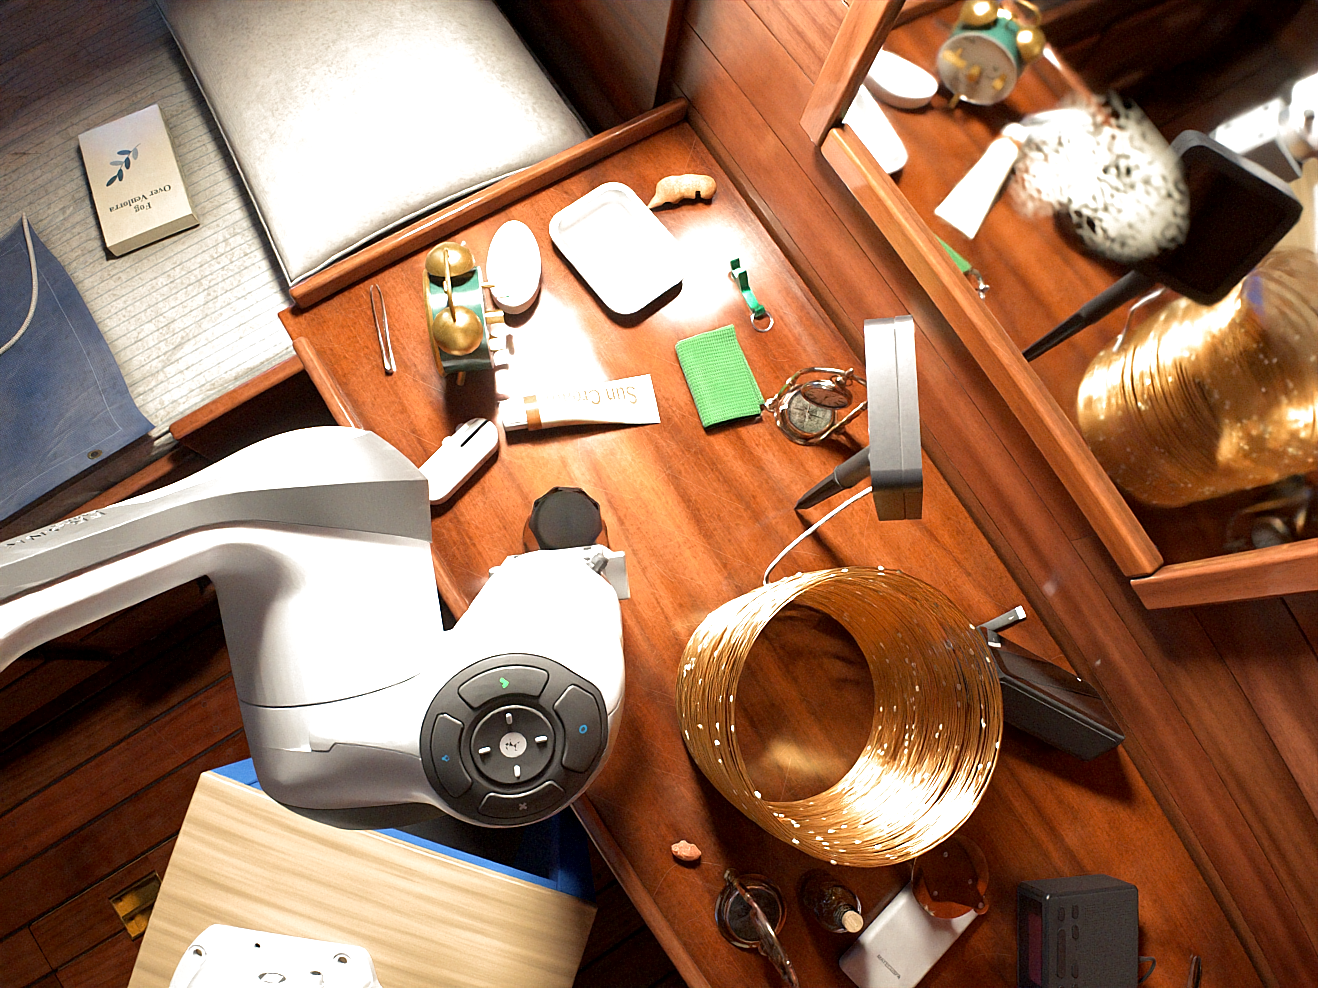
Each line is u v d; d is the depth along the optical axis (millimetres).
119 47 971
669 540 747
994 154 506
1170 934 721
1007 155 497
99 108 941
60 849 1365
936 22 483
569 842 914
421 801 306
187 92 965
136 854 1383
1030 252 527
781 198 782
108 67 962
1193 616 583
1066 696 693
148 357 893
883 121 580
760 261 822
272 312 924
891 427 437
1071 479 601
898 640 658
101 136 904
